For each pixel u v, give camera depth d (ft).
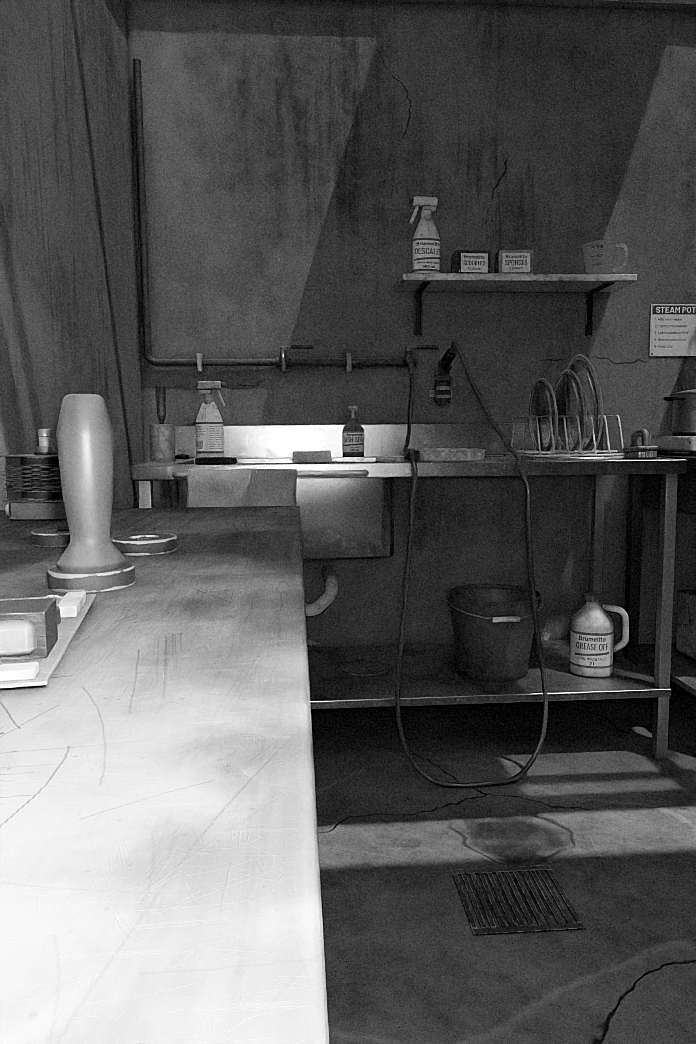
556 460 6.963
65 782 0.717
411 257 8.538
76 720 0.873
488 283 8.145
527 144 8.496
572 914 5.010
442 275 7.939
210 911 0.521
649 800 6.571
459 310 8.640
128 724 0.860
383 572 8.906
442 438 8.745
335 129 8.331
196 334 8.460
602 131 8.540
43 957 0.476
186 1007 0.434
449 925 4.927
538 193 8.563
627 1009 4.197
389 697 7.131
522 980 4.427
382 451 8.712
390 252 8.515
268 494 6.537
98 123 6.785
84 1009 0.433
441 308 8.623
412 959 4.612
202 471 6.512
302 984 0.451
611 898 5.197
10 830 0.631
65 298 5.714
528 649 7.638
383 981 4.429
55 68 5.566
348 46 8.247
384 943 4.759
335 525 7.042
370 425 8.670
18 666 0.975
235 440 8.578
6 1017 0.427
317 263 8.471
